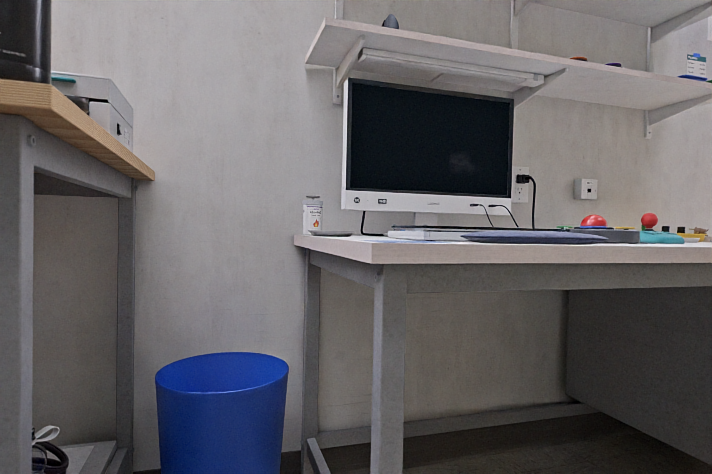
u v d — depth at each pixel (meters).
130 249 1.095
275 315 1.269
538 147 1.528
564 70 1.253
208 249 1.209
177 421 0.906
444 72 1.244
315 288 1.246
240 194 1.231
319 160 1.296
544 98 1.530
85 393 1.128
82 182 0.717
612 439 1.630
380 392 0.665
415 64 1.190
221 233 1.218
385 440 0.668
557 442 1.581
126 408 1.101
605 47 1.605
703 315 1.096
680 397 1.148
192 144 1.189
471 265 0.714
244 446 0.924
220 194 1.215
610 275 0.802
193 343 1.204
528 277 0.748
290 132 1.268
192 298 1.200
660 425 1.198
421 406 1.418
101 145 0.655
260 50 1.237
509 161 1.269
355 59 1.223
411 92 1.175
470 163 1.235
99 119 0.818
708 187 1.783
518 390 1.530
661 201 1.708
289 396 1.287
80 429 1.127
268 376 1.156
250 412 0.924
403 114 1.170
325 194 1.304
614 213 1.638
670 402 1.173
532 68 1.261
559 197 1.561
